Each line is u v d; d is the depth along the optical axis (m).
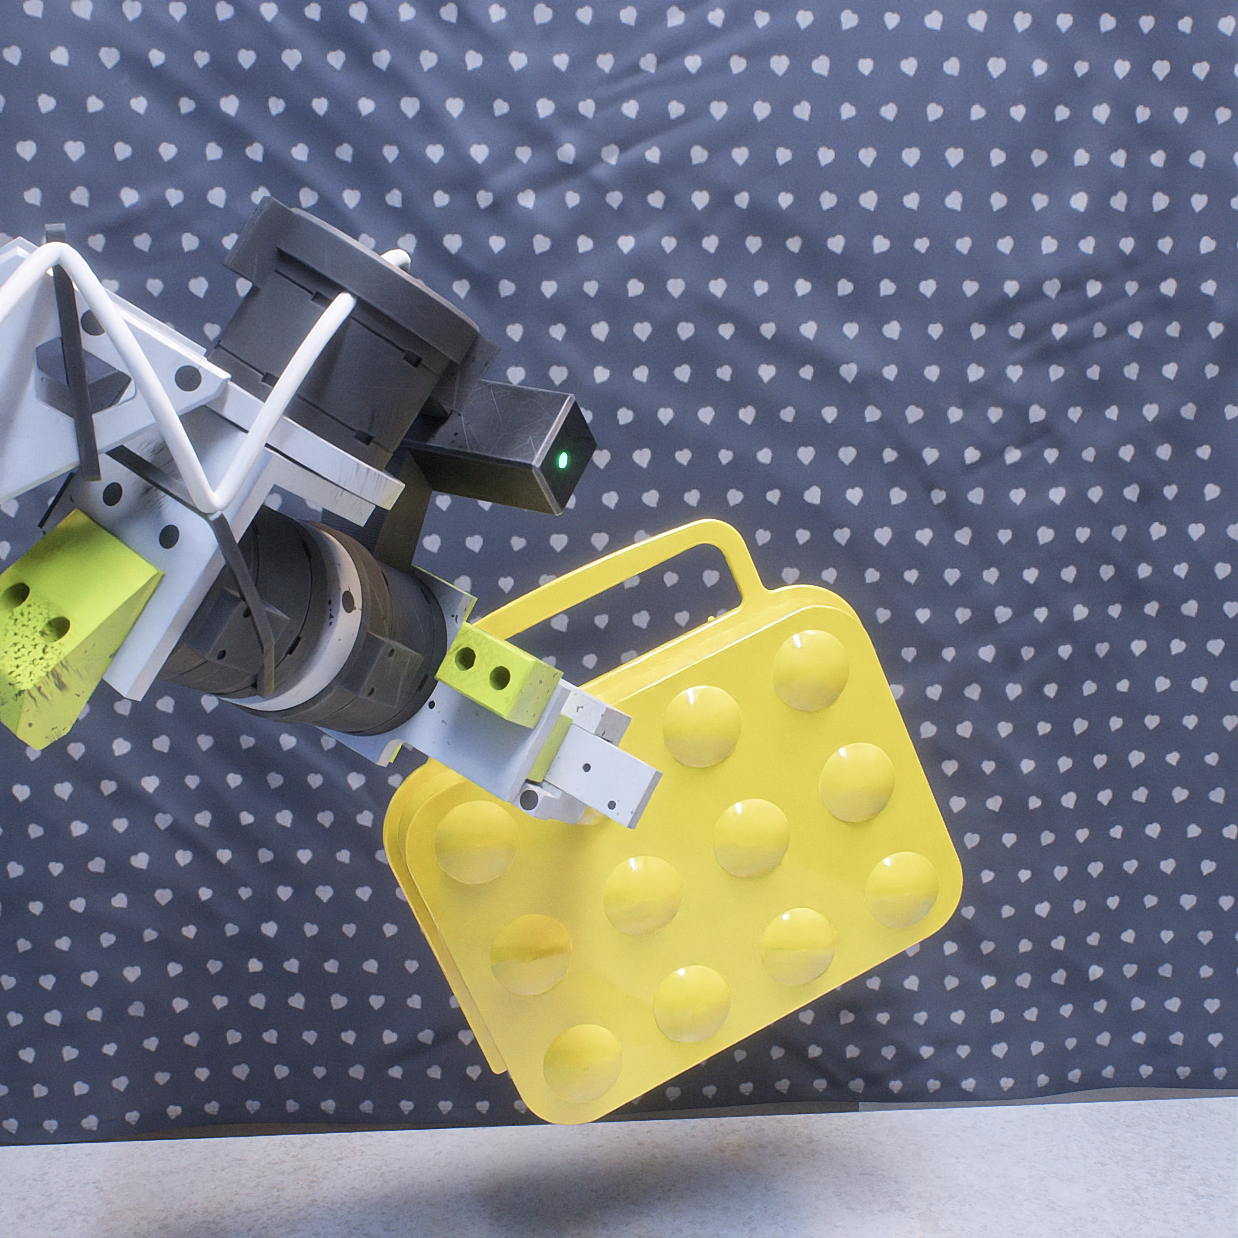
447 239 0.731
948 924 0.834
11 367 0.419
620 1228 0.753
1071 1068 0.864
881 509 0.782
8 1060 0.806
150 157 0.719
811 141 0.740
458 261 0.733
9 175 0.709
